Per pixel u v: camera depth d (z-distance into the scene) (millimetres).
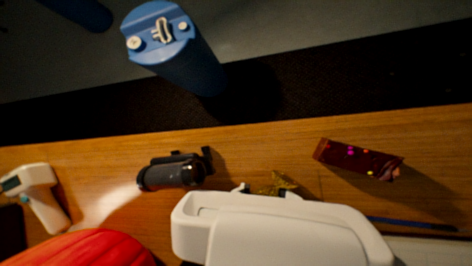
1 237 328
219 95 1232
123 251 229
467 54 910
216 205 164
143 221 293
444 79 933
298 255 57
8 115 1761
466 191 192
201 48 670
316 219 67
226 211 73
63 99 1582
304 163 232
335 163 199
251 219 66
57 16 1592
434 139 199
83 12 1240
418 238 201
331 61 1061
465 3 911
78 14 1237
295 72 1110
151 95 1363
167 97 1330
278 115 1138
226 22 1217
